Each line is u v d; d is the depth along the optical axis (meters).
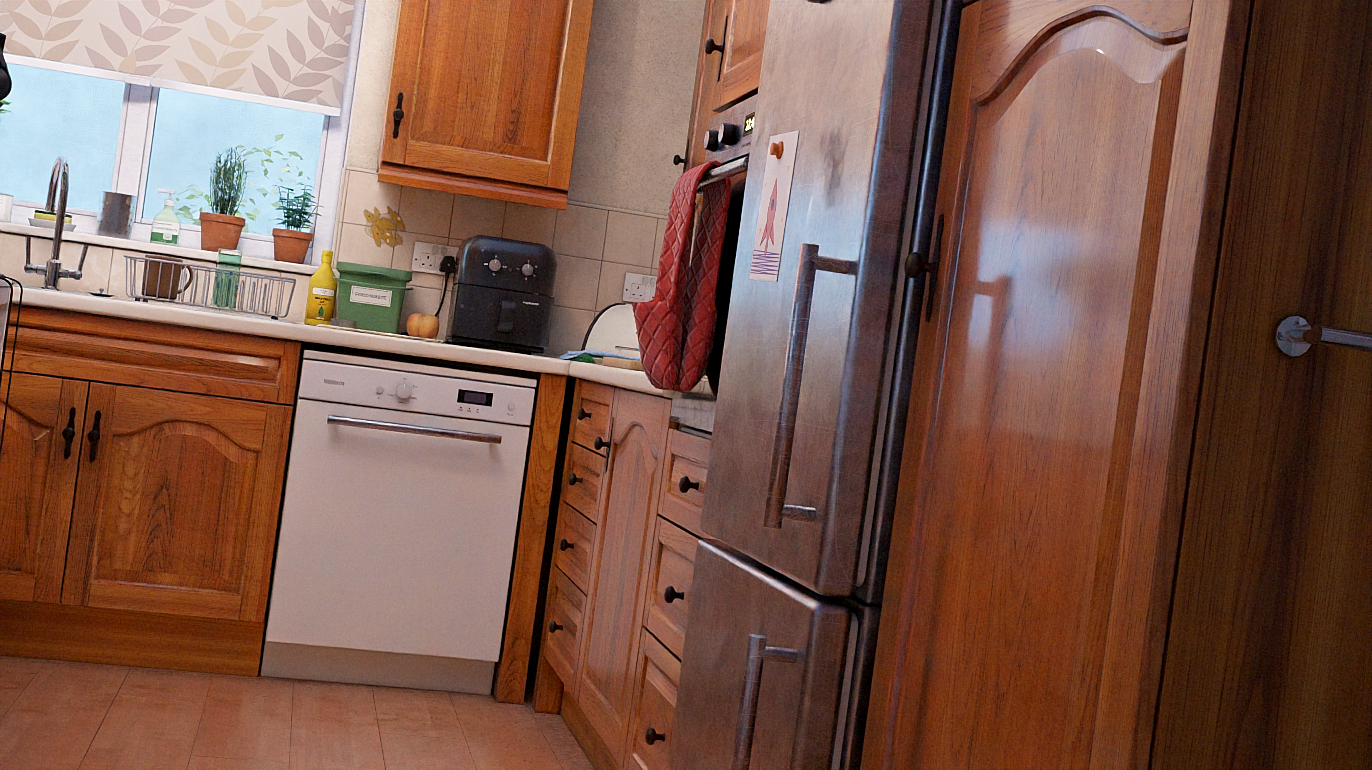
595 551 3.661
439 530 4.189
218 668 4.139
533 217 4.811
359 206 4.696
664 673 2.888
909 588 1.834
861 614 1.929
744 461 2.277
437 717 3.986
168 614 4.107
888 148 1.905
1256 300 1.329
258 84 4.728
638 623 3.138
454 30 4.425
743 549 2.228
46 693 3.709
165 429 4.033
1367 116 1.347
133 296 4.148
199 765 3.295
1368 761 1.367
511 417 4.217
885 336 1.913
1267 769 1.345
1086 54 1.566
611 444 3.642
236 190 4.674
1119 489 1.402
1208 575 1.327
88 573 3.997
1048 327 1.569
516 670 4.246
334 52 4.771
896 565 1.868
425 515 4.179
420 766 3.513
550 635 4.134
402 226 4.723
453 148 4.434
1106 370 1.444
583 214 4.845
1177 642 1.323
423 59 4.415
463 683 4.300
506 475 4.223
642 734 2.995
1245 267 1.326
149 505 4.027
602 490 3.675
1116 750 1.338
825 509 1.911
